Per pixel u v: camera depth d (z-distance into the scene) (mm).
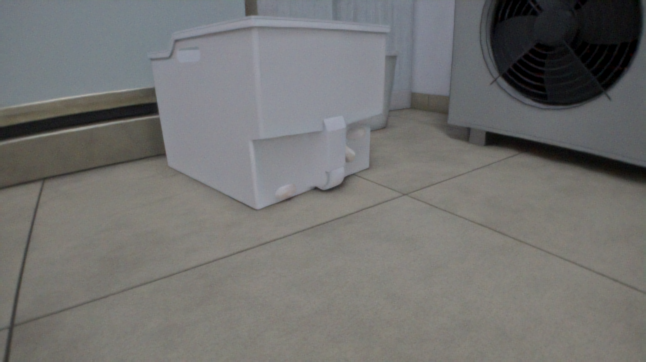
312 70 552
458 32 926
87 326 327
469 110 962
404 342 310
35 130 769
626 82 625
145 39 853
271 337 320
